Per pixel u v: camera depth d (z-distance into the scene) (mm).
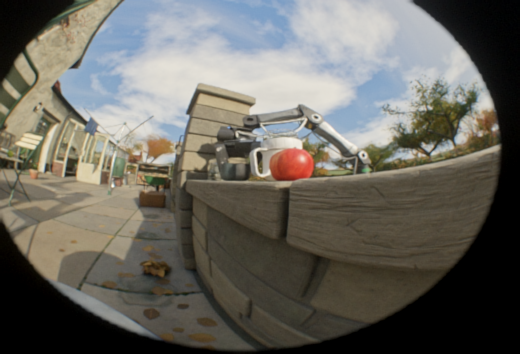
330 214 56
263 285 97
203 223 339
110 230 571
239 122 721
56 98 1396
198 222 395
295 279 68
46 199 430
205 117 638
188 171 549
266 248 115
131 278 195
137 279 204
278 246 104
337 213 53
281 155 201
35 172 667
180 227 471
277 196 94
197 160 572
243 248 149
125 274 204
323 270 63
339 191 56
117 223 737
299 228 68
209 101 674
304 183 77
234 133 505
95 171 2704
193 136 589
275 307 57
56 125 1813
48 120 1461
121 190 2631
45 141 1506
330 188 61
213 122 650
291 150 200
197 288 248
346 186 54
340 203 53
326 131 490
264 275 99
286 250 94
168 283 242
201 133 608
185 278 307
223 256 204
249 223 112
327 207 59
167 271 332
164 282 242
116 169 3340
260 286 99
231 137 499
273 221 89
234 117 715
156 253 478
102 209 943
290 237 71
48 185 803
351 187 51
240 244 158
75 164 2934
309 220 65
